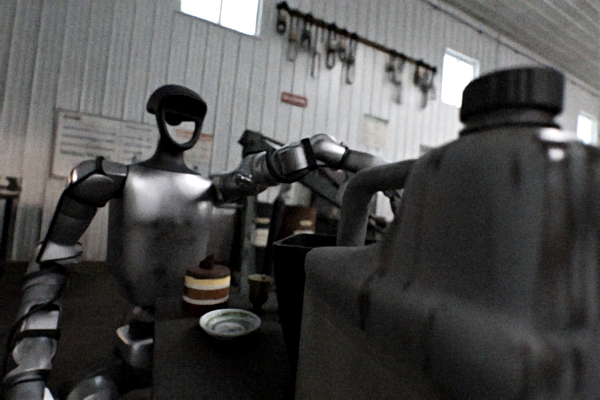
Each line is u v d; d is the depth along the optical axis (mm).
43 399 400
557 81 128
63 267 552
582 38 6817
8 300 2471
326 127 4856
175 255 608
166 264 596
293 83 4584
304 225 3909
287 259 355
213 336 415
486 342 104
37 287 507
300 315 358
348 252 198
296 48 4525
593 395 106
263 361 387
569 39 6915
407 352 130
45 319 476
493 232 111
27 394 391
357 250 191
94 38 3460
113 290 2935
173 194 599
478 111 143
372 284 156
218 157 4110
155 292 588
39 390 404
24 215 3202
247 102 4286
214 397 309
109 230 599
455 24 6267
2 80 3108
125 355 574
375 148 5336
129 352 572
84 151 3408
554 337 100
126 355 573
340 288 182
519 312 104
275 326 499
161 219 576
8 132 3135
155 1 3738
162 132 602
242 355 397
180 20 3870
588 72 8285
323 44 4835
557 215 103
